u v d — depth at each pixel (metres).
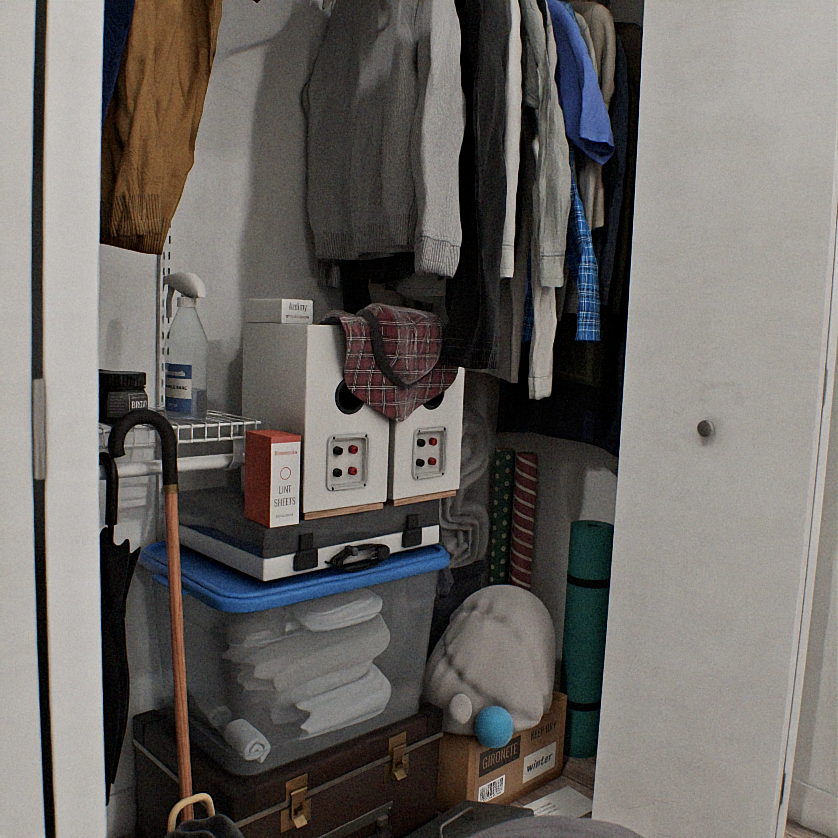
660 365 1.565
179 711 1.318
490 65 1.392
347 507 1.482
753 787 1.477
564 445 2.253
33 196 0.550
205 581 1.390
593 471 2.186
